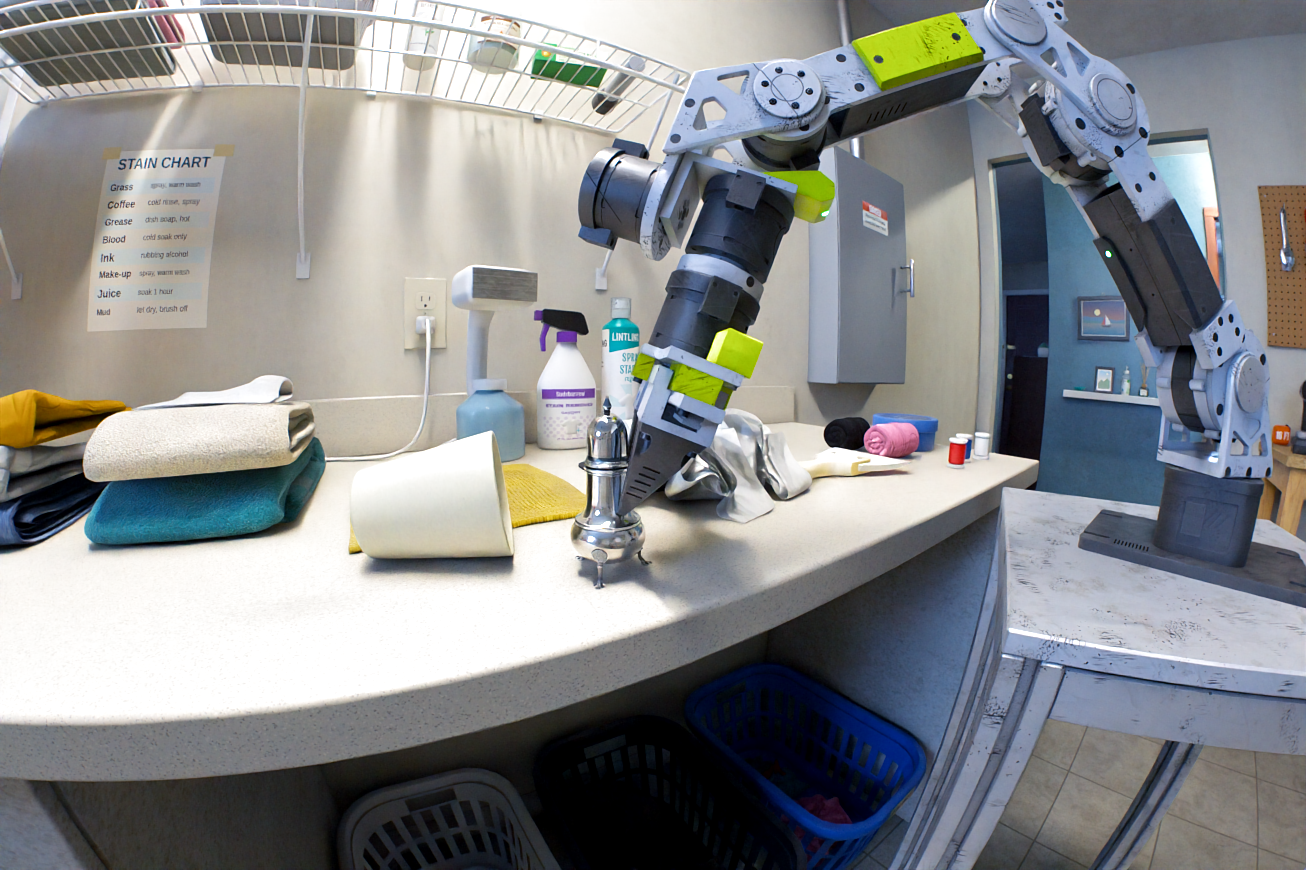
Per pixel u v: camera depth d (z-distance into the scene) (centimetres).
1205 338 19.5
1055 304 236.3
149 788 17.0
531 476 54.8
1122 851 32.7
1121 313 199.8
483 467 28.8
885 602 92.8
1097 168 22.1
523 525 38.8
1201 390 21.1
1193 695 13.4
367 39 55.9
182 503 27.8
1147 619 18.2
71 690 9.7
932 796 53.3
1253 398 18.5
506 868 72.2
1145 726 15.1
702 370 23.3
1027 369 269.0
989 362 186.3
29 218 29.7
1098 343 215.2
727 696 120.2
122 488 26.0
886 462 59.2
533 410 80.4
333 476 52.3
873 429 68.4
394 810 65.7
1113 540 28.0
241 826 27.9
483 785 74.3
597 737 90.2
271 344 57.2
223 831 24.2
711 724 106.7
